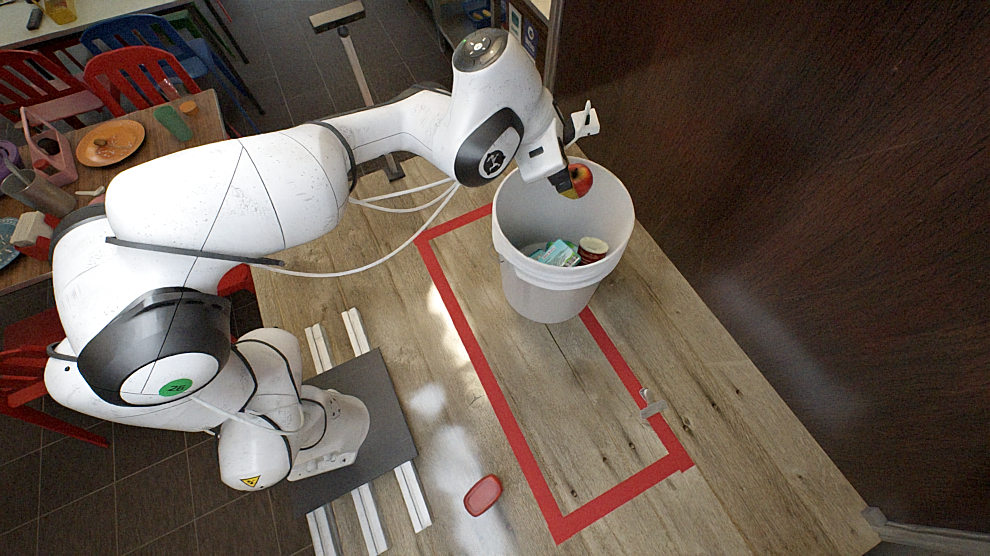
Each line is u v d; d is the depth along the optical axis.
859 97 0.587
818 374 0.859
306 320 1.115
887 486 0.818
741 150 0.804
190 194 0.311
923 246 0.591
